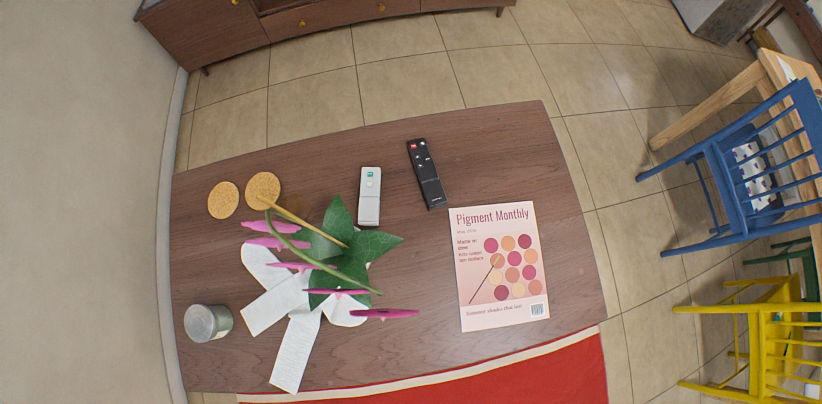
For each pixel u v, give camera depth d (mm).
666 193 1127
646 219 1097
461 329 591
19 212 395
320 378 564
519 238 636
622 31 1411
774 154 765
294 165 696
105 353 611
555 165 687
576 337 971
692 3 1343
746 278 988
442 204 642
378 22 1397
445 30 1374
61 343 454
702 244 822
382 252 498
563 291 606
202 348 576
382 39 1361
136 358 740
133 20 880
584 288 606
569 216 652
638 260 1050
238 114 1262
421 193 672
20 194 403
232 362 569
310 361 575
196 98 1304
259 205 664
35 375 325
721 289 987
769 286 960
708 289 993
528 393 925
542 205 660
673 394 873
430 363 573
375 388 941
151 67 1044
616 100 1263
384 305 607
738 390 672
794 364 458
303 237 514
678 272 1026
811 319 533
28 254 411
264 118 1250
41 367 356
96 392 515
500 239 636
